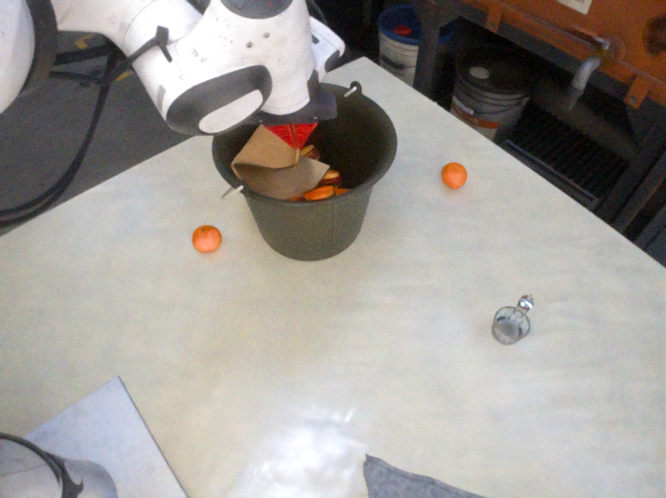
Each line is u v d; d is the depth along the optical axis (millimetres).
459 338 825
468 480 683
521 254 935
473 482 682
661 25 988
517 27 1291
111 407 736
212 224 978
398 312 857
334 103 622
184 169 1075
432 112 1202
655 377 775
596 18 1100
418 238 958
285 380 779
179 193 1030
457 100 1706
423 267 916
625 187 1307
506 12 1282
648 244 1378
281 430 730
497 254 935
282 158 800
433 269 913
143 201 1016
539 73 1612
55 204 2013
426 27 1556
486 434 725
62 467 557
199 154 1105
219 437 722
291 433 727
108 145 2243
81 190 2063
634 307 860
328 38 543
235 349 812
